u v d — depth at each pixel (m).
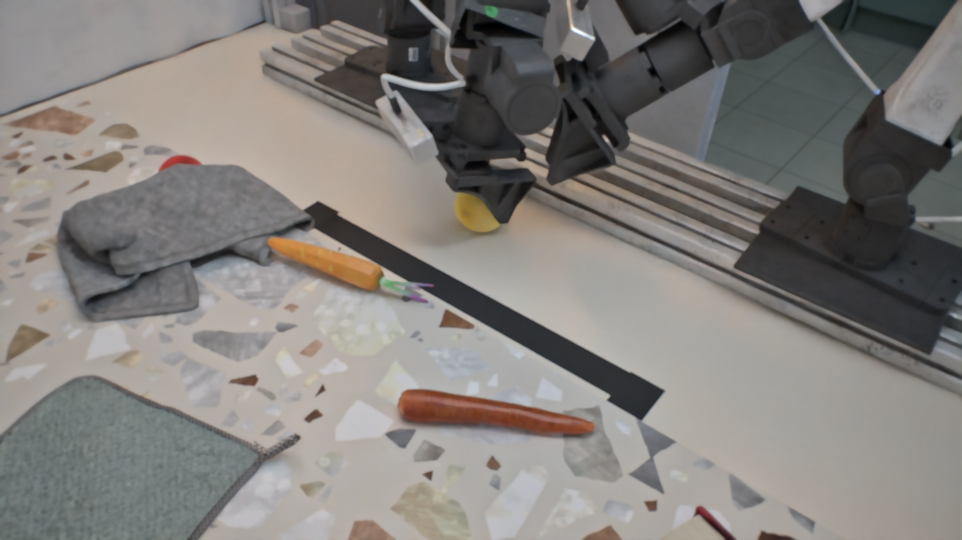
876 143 0.669
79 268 0.760
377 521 0.572
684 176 0.912
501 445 0.632
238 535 0.558
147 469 0.592
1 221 0.838
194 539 0.549
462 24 0.681
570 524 0.577
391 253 0.825
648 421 0.659
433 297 0.773
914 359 0.710
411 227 0.864
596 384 0.690
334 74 1.057
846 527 0.586
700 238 0.804
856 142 0.705
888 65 3.377
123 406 0.638
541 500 0.592
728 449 0.640
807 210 0.827
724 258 0.786
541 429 0.633
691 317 0.766
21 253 0.797
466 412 0.631
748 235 0.826
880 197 0.686
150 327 0.720
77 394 0.646
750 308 0.781
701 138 1.836
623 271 0.819
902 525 0.590
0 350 0.689
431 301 0.766
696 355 0.725
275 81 1.133
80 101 1.057
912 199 2.524
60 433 0.615
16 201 0.868
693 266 0.817
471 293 0.780
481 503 0.588
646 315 0.766
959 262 0.782
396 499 0.587
